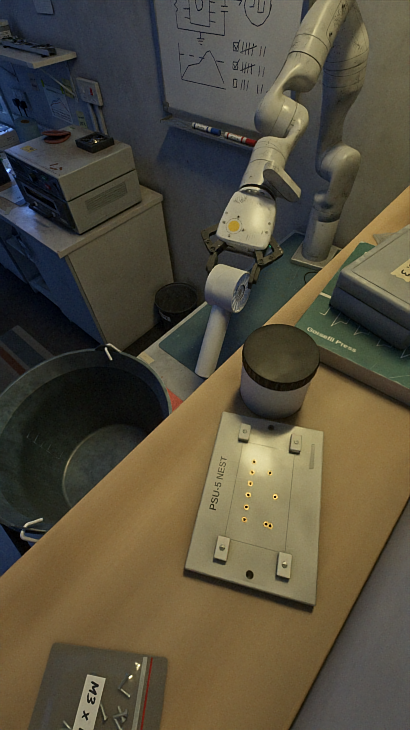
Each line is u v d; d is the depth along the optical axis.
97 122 1.665
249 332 0.955
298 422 0.330
